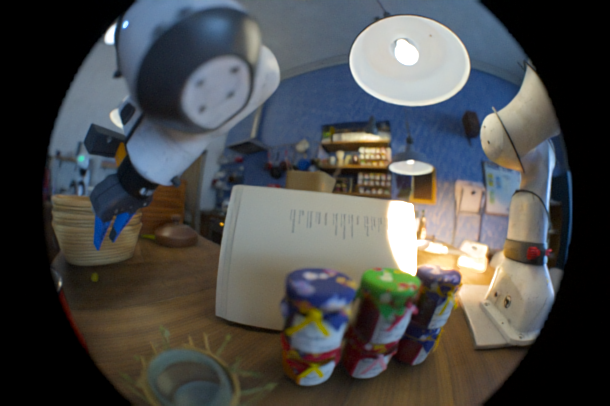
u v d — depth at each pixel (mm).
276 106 2479
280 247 215
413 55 221
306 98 2203
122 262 195
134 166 98
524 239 90
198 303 199
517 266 91
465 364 58
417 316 118
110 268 147
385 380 89
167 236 400
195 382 62
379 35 220
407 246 226
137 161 91
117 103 897
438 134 1349
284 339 111
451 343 108
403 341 121
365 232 229
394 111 1602
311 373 93
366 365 99
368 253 219
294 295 102
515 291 73
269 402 66
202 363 91
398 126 1584
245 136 2778
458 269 397
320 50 1783
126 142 81
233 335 155
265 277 200
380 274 134
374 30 207
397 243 227
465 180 1195
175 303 174
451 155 1279
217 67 55
